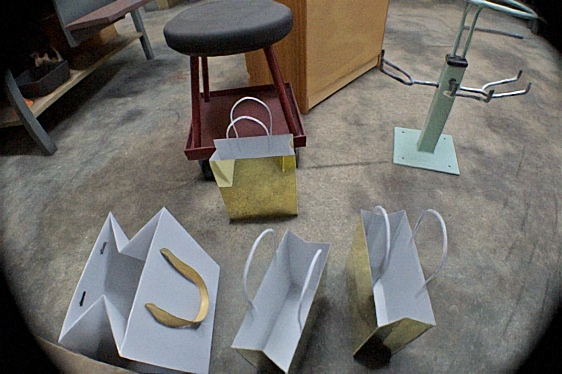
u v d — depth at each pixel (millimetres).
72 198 774
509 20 2099
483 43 1580
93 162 895
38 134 873
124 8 979
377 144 879
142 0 1086
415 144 859
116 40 1390
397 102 1063
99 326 341
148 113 1109
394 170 789
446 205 686
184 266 443
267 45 579
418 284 358
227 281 573
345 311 516
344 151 862
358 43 1073
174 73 1398
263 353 309
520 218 637
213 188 775
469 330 467
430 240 616
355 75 1189
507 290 511
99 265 397
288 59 920
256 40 545
